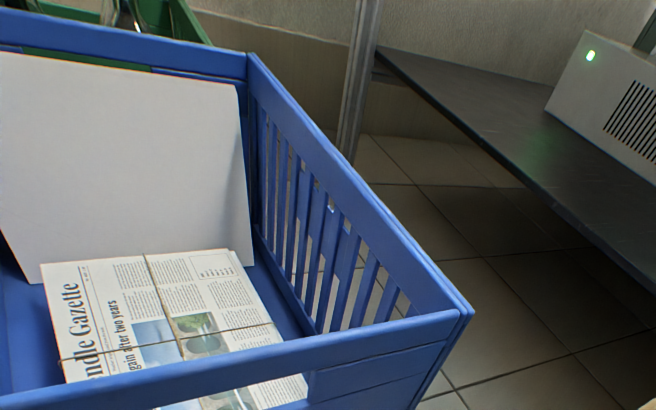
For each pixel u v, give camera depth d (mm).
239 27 754
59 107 372
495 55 1051
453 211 909
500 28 1000
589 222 464
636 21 1170
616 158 690
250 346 395
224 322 405
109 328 361
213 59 413
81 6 642
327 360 212
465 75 761
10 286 439
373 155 974
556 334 719
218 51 410
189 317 396
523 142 591
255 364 184
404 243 279
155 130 420
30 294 440
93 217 439
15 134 368
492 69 1080
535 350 669
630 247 452
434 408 524
